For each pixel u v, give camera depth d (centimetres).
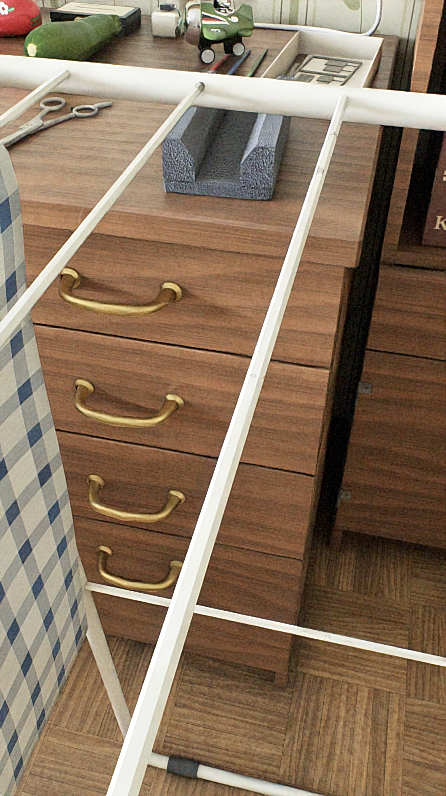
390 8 99.5
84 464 84.2
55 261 22.0
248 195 60.6
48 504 41.3
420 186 104.5
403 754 101.0
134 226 60.1
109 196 25.4
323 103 34.3
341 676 109.6
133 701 106.0
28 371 36.1
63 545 44.1
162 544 90.2
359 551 127.4
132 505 86.8
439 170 85.0
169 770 97.5
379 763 100.0
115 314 64.1
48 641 44.0
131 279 66.9
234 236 58.6
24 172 64.3
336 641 59.0
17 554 39.3
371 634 115.1
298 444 74.8
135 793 10.7
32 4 94.9
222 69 87.8
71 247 22.7
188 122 61.4
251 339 68.0
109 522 90.2
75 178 63.5
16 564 39.3
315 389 69.9
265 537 84.9
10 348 34.0
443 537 116.3
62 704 105.5
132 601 99.4
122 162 66.3
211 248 59.8
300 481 78.0
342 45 90.9
